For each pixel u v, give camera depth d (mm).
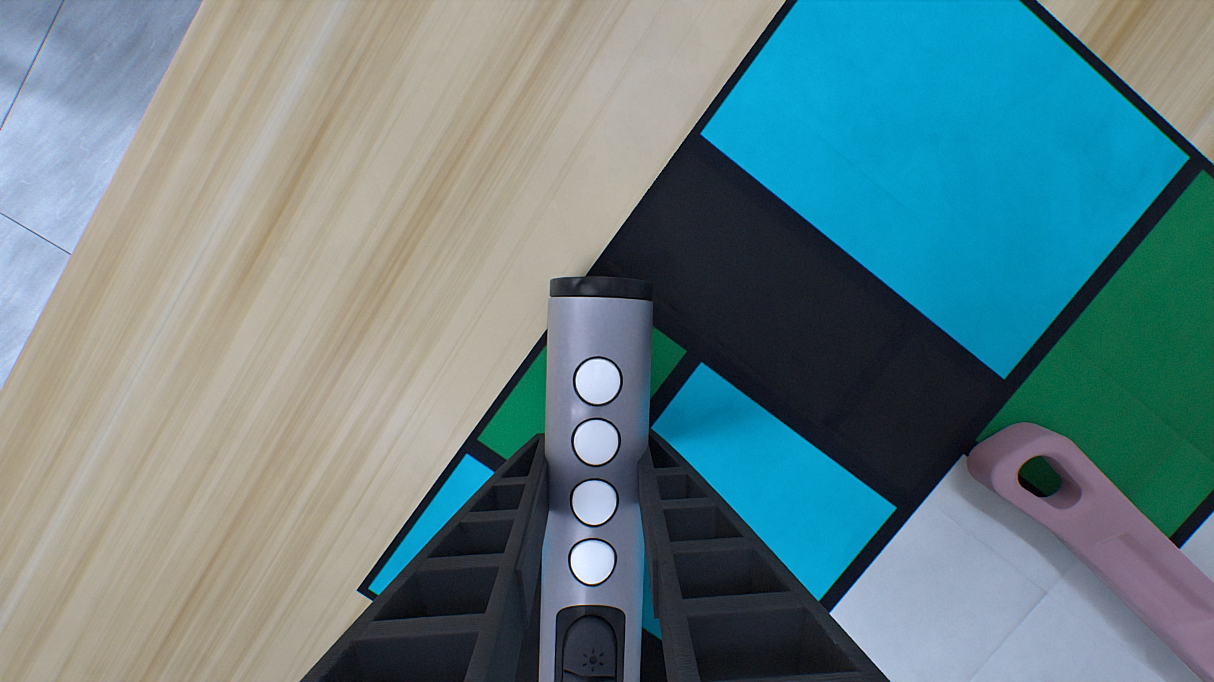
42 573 148
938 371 148
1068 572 158
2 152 962
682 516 97
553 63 134
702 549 83
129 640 151
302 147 134
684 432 147
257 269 138
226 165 134
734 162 138
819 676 59
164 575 149
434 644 68
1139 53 138
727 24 134
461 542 95
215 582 150
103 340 139
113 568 148
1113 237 144
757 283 142
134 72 951
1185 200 143
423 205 137
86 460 144
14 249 986
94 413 142
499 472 114
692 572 84
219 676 154
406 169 136
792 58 135
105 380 141
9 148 962
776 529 152
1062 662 162
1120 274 145
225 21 130
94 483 145
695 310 143
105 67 949
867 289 144
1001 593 158
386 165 136
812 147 138
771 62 135
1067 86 138
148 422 143
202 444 144
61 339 139
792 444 149
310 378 143
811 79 135
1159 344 149
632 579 119
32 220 980
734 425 148
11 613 149
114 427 143
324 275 139
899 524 154
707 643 71
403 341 142
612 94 135
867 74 136
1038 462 152
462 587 83
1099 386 150
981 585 157
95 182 975
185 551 148
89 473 144
